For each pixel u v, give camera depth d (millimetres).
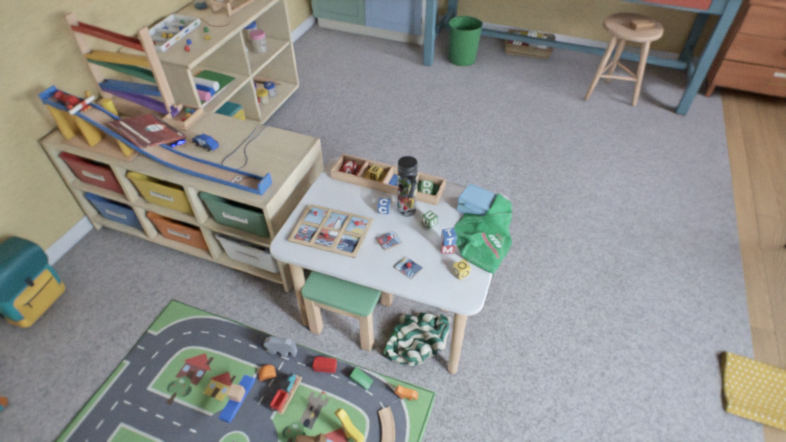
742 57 2890
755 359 1907
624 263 2229
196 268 2208
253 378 1741
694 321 2022
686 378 1853
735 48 2872
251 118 2879
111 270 2201
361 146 2806
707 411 1768
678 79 3296
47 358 1909
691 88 2893
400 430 1716
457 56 3361
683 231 2362
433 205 1799
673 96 3156
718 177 2626
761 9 2701
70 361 1900
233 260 2153
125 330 1993
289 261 1629
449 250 1630
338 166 1913
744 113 3028
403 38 3632
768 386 1816
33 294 1940
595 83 3038
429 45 3299
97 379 1850
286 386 1754
